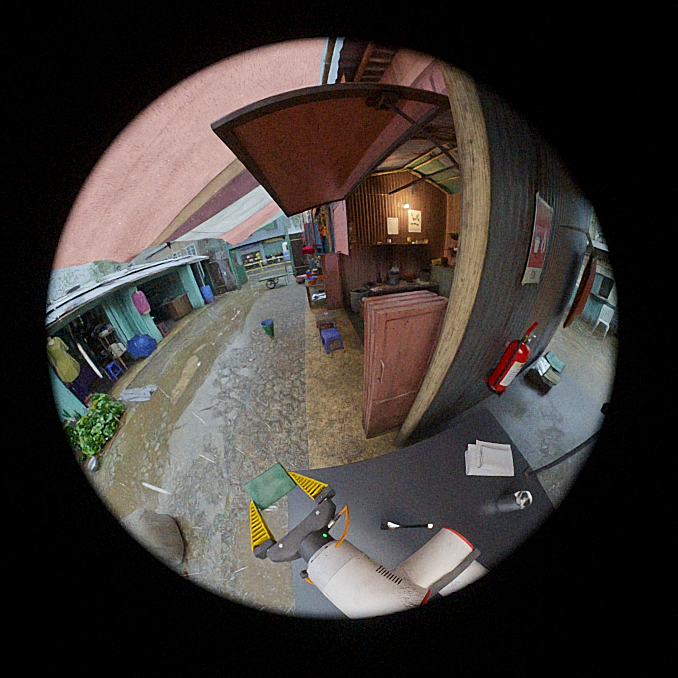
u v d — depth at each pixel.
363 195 2.496
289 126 0.273
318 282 3.604
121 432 0.913
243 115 0.158
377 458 0.484
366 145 0.492
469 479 0.313
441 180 2.181
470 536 0.147
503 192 0.234
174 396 1.667
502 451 0.311
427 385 0.616
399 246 3.135
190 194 1.085
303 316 3.420
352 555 0.082
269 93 0.449
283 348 2.495
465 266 0.337
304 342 2.575
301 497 0.382
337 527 0.288
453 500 0.276
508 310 0.497
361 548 0.219
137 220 0.700
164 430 1.170
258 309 4.235
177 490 0.653
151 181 0.528
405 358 0.683
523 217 0.269
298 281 5.931
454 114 0.130
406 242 3.096
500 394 0.663
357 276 3.383
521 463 0.251
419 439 1.072
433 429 1.111
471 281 0.341
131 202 0.506
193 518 0.498
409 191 2.486
